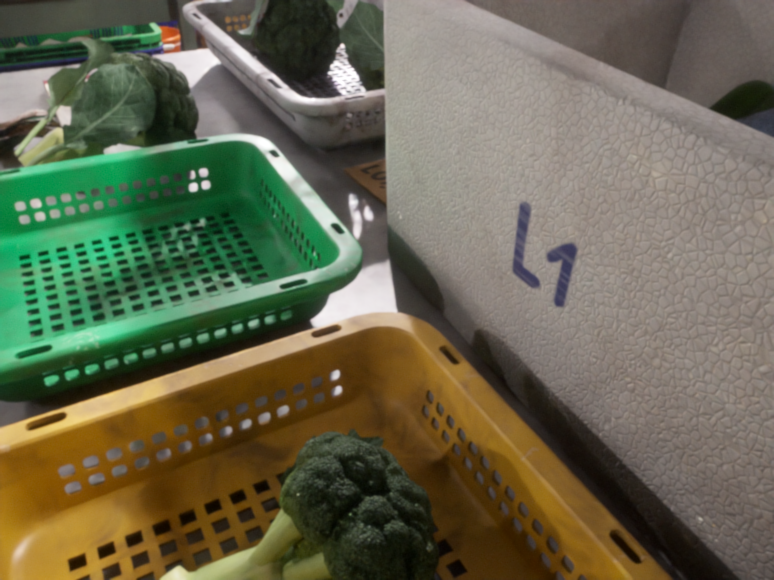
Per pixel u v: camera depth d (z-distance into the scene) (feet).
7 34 6.068
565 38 1.687
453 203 1.439
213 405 1.203
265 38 2.720
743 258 0.829
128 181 1.891
